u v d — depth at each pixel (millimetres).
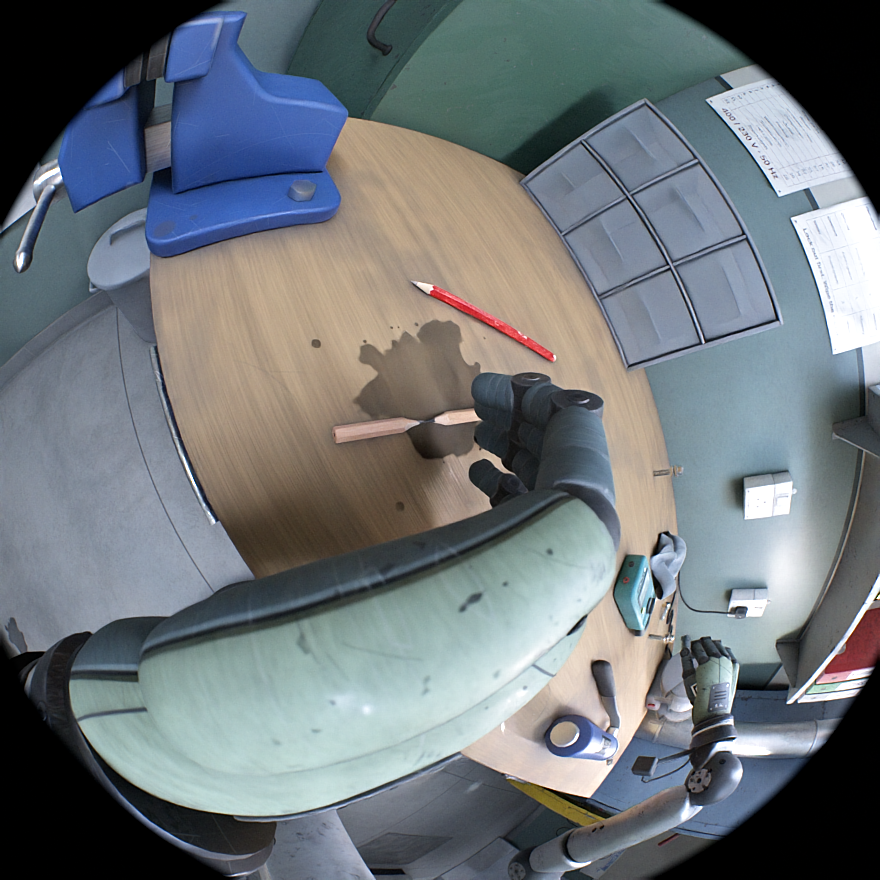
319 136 88
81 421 387
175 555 575
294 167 104
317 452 120
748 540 387
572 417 54
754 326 202
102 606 313
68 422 341
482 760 129
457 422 162
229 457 96
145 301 409
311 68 145
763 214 137
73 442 356
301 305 124
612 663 269
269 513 103
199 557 628
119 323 492
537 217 334
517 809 1013
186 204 70
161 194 57
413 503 144
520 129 263
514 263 248
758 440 332
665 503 467
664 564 367
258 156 79
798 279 141
